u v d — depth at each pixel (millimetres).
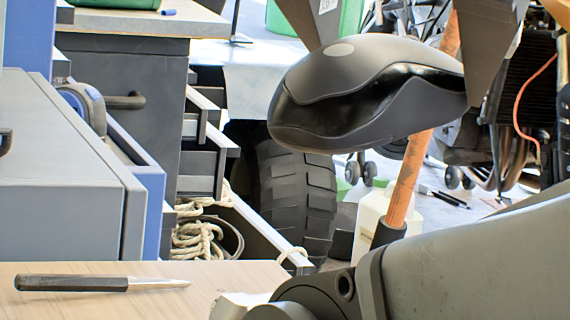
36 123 1108
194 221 2764
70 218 954
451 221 4496
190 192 2396
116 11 2214
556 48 3627
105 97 2204
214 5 3401
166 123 2309
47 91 1244
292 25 578
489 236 353
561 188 349
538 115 3813
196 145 2507
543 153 3703
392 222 2508
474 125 3923
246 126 3539
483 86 558
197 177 2386
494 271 351
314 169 3477
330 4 578
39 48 1402
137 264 926
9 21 1385
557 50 3617
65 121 1126
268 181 3431
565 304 330
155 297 869
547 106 3811
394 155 4869
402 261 383
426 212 4568
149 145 2309
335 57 546
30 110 1150
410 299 380
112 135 1618
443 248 368
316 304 423
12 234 943
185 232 2775
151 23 2187
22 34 1392
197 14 2281
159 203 1455
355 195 4676
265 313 422
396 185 2484
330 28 587
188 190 2386
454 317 364
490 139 3950
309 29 575
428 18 4278
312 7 561
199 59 3331
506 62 3719
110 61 2249
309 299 427
